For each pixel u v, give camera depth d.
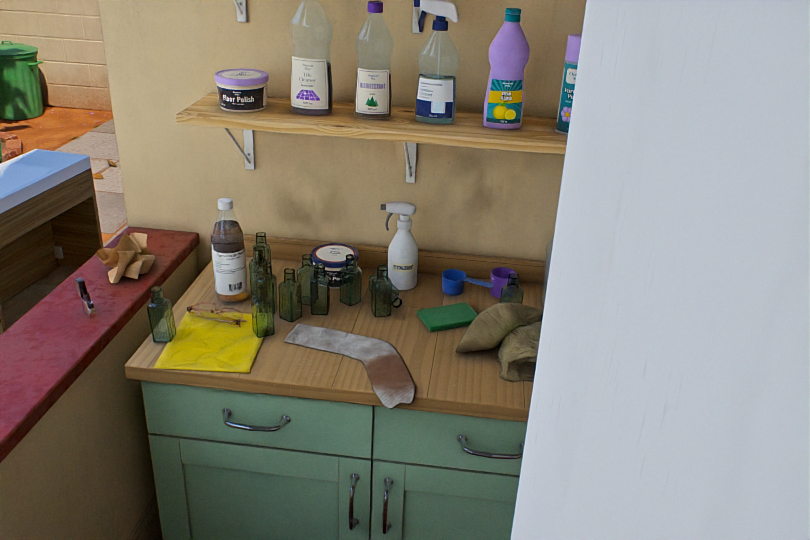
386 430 1.553
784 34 0.158
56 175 2.499
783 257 0.147
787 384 0.123
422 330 1.688
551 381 0.455
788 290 0.129
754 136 0.169
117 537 1.700
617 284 0.257
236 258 1.705
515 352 1.535
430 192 1.868
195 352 1.564
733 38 0.178
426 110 1.637
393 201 1.890
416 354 1.599
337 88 1.781
